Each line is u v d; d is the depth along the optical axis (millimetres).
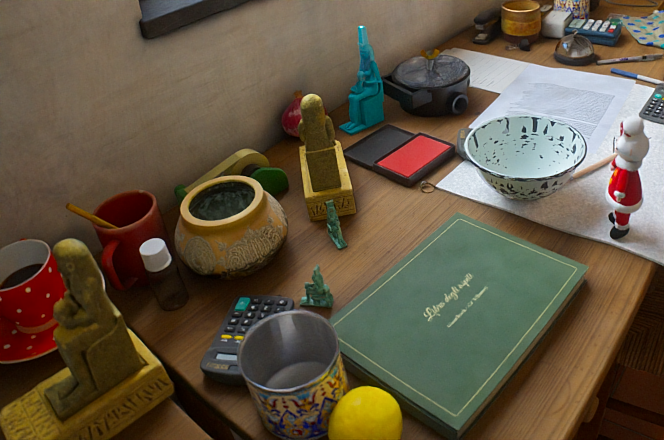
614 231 629
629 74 1029
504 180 664
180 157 791
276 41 900
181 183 800
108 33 667
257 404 432
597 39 1185
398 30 1160
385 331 523
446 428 423
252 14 849
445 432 427
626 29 1263
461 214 682
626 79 1015
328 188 724
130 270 607
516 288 559
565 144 746
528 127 782
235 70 844
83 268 368
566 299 551
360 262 649
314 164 705
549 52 1176
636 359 784
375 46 1108
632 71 1056
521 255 604
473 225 660
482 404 448
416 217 718
